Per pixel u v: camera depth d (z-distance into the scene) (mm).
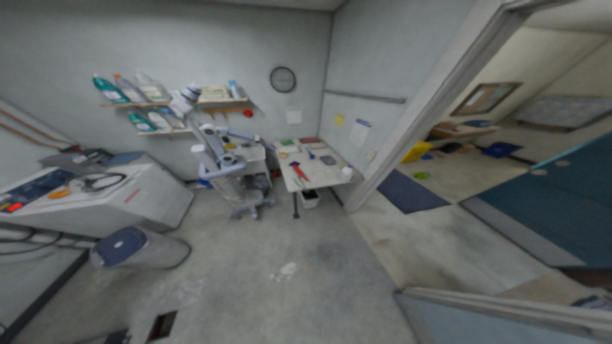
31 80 1070
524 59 1871
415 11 613
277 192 2143
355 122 1192
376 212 1795
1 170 1043
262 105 1601
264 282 1189
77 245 1284
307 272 1246
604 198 1005
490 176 2409
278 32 1154
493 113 2672
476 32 458
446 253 1364
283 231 1588
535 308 507
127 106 1247
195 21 1015
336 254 1371
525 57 1850
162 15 963
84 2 863
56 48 977
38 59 998
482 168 2624
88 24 928
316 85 1555
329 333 945
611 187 980
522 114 2488
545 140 2505
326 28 1199
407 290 1104
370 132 1049
